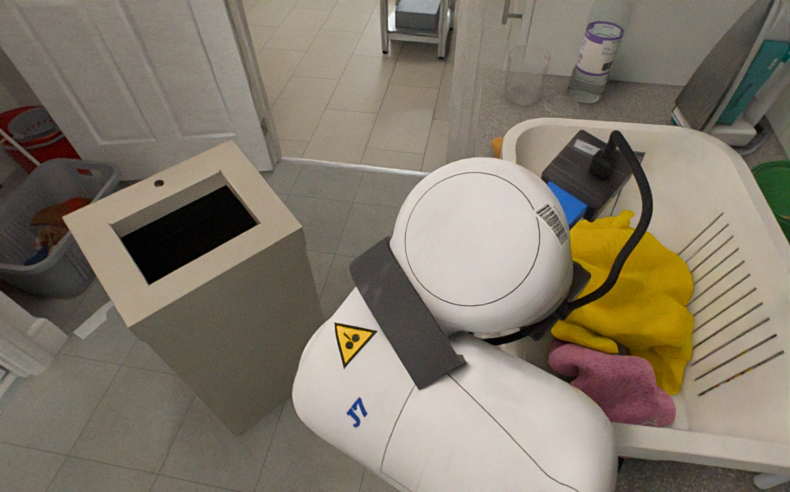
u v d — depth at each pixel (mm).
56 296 1785
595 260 626
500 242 176
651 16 977
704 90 872
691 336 607
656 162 679
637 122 989
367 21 3232
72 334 1696
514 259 174
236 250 993
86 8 1606
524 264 173
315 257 1907
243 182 1078
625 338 592
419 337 182
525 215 175
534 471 159
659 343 579
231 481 1373
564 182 284
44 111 2133
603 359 568
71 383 1575
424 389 179
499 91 1070
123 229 1009
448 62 2864
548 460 160
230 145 1124
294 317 1257
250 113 1980
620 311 614
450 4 2995
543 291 175
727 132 895
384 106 2575
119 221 992
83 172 2243
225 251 988
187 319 988
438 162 2269
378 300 189
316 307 1300
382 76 2773
